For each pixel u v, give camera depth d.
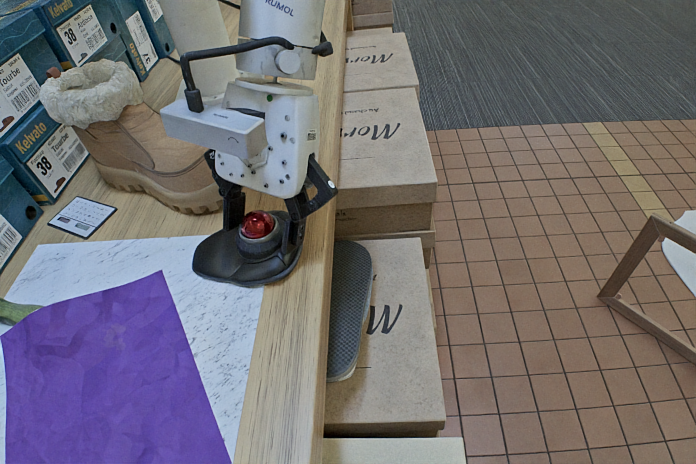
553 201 1.544
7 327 0.414
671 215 1.430
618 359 1.084
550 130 1.871
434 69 2.422
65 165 0.590
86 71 0.494
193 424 0.324
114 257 0.473
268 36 0.310
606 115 1.919
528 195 1.585
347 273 0.576
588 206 1.506
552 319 1.199
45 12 0.542
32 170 0.524
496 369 1.114
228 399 0.338
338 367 0.442
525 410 1.025
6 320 0.396
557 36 2.630
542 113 1.978
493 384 1.087
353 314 0.508
